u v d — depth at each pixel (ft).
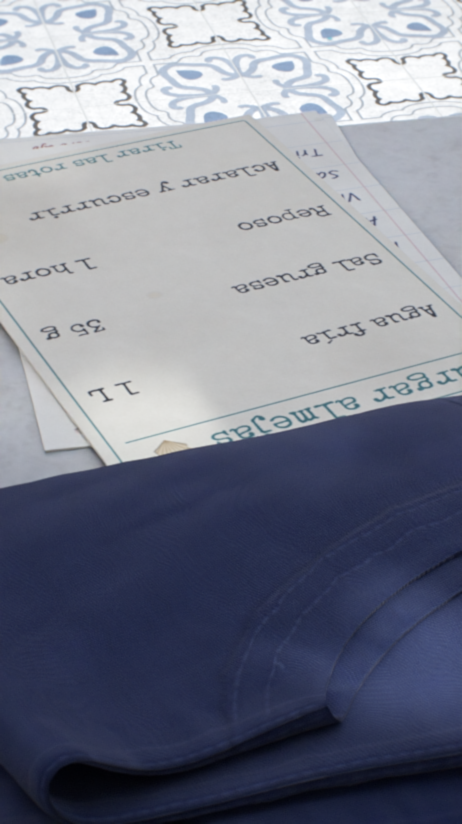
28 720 1.032
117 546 1.196
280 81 7.499
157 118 7.199
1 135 7.047
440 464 1.297
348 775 1.047
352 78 7.548
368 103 7.373
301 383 1.466
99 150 1.760
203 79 7.488
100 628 1.136
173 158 1.752
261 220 1.665
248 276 1.589
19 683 1.072
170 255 1.612
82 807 1.016
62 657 1.111
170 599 1.160
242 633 1.138
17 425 1.421
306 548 1.205
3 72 7.484
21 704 1.049
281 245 1.632
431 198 1.726
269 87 7.451
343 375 1.477
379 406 1.445
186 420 1.421
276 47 7.758
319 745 1.069
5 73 7.477
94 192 1.695
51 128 7.104
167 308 1.545
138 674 1.106
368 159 1.782
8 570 1.175
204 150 1.767
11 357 1.494
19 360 1.491
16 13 7.954
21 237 1.627
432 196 1.729
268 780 1.039
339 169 1.752
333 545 1.209
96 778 1.043
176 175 1.726
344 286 1.582
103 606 1.152
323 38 7.848
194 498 1.243
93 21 7.909
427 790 1.067
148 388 1.453
